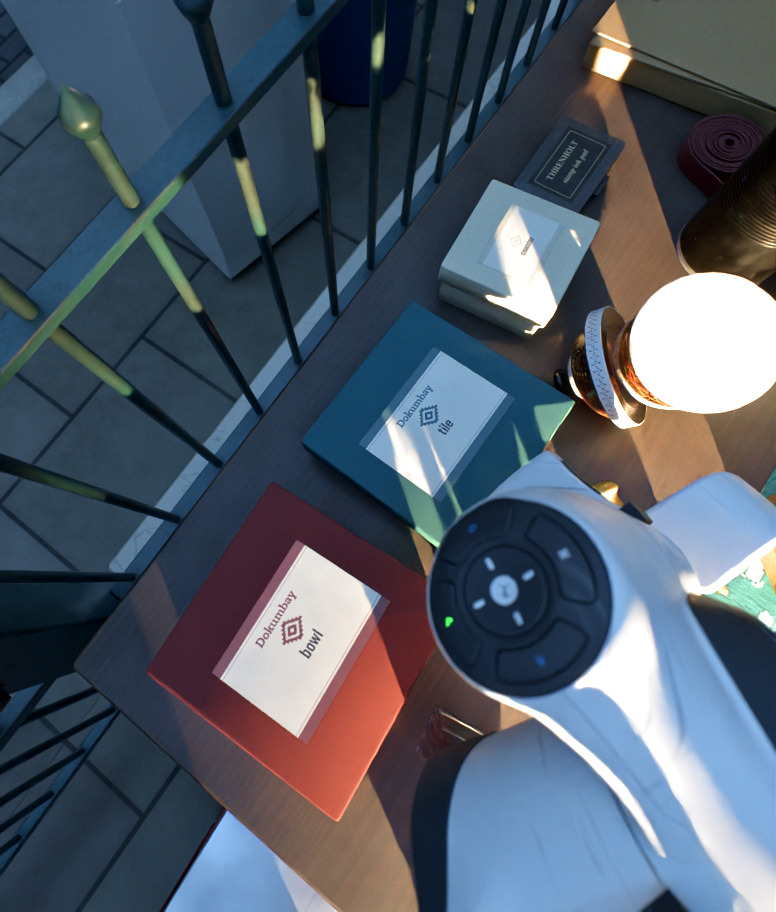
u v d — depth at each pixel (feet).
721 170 1.825
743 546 0.969
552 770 0.639
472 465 1.504
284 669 1.268
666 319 1.405
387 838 1.416
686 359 1.393
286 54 1.267
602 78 2.072
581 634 0.525
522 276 1.622
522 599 0.577
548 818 0.611
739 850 0.489
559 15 3.125
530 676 0.546
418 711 1.496
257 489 1.713
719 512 1.003
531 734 0.708
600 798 0.583
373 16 1.565
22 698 2.209
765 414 1.656
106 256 1.145
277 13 3.136
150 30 2.687
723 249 1.654
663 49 1.942
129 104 3.485
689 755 0.507
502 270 1.633
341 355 1.824
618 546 0.572
